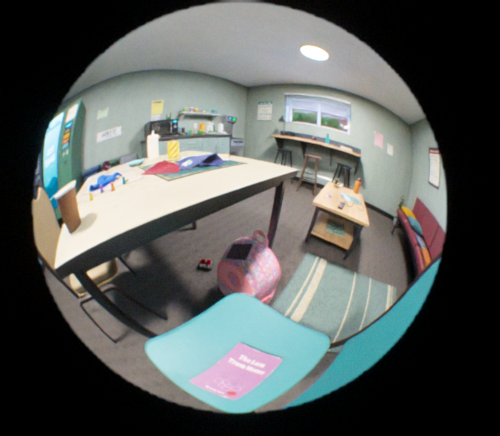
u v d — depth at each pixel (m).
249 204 1.958
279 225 1.545
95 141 1.121
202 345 0.195
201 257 1.078
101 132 1.149
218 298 0.772
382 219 1.756
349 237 1.125
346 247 1.014
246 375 0.112
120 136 1.510
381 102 0.871
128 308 0.523
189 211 0.260
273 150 3.345
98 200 0.248
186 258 1.049
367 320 0.391
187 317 0.617
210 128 2.577
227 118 2.830
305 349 0.171
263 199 2.133
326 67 0.989
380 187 1.853
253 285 0.561
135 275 0.788
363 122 1.637
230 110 3.023
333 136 2.277
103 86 0.540
